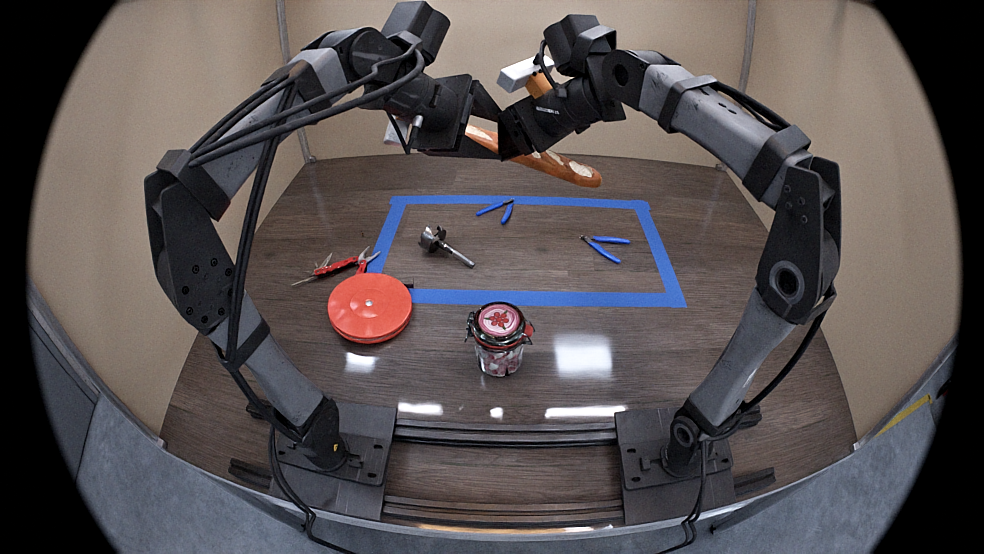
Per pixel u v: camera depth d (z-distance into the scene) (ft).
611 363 2.277
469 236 3.127
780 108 2.707
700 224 3.258
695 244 3.056
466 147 1.595
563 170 1.820
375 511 1.546
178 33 1.572
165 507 2.992
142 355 1.709
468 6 3.052
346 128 3.956
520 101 1.569
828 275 0.762
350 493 1.601
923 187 1.004
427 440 1.909
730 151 0.897
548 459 1.868
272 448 1.377
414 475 1.804
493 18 3.138
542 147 1.628
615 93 1.221
